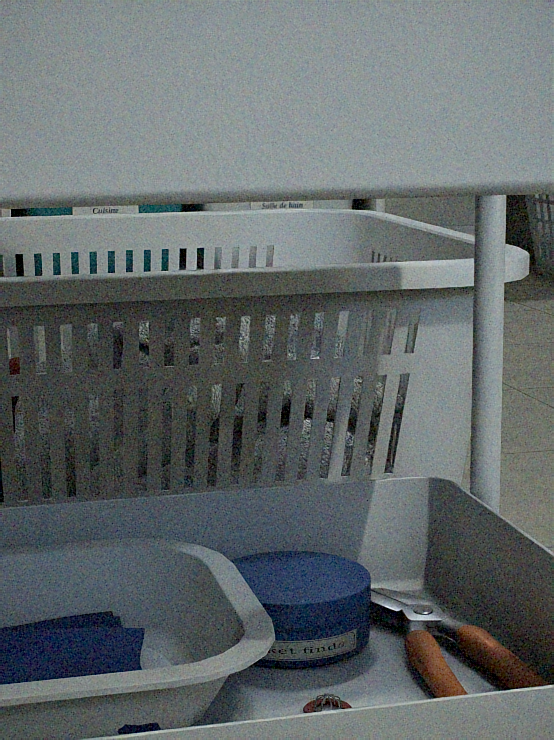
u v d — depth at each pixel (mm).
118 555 837
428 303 963
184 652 786
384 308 956
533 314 2461
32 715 654
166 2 497
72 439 1103
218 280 905
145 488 1058
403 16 519
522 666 747
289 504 884
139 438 1065
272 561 844
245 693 755
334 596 785
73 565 830
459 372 990
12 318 896
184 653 785
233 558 882
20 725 656
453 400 996
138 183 507
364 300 951
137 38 497
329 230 1352
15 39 487
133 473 949
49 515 848
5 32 486
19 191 497
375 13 516
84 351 914
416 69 524
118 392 1143
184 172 510
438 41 524
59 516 850
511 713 584
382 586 908
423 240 1173
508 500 1359
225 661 668
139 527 863
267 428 963
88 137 499
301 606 775
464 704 578
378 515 900
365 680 770
